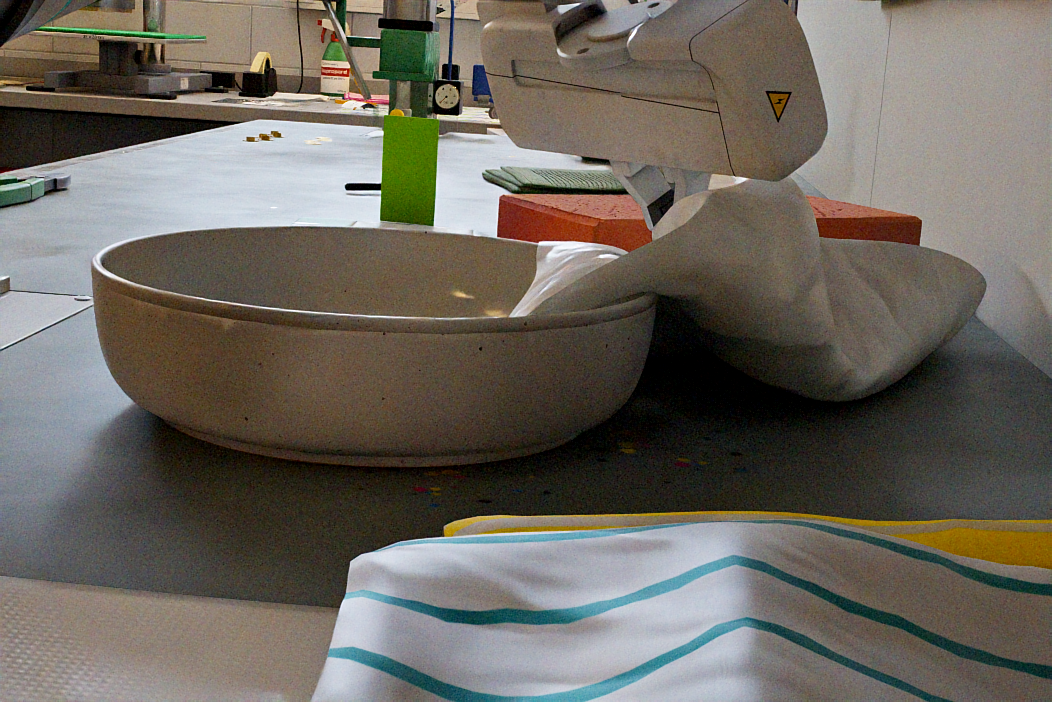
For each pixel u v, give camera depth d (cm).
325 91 441.4
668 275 59.3
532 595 34.6
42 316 79.1
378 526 49.4
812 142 65.8
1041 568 37.8
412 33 221.2
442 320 52.4
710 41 63.1
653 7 71.5
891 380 72.2
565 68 72.8
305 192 144.0
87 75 394.2
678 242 59.2
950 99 114.1
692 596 32.1
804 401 70.9
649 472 57.6
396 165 125.1
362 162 179.1
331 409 52.9
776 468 59.3
